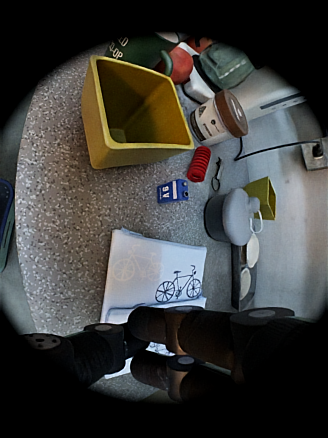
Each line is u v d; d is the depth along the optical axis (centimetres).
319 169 30.8
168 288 21.4
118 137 17.6
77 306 13.9
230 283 35.3
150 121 15.8
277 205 42.9
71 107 14.0
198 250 25.1
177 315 6.4
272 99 26.0
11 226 58.4
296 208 38.1
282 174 40.7
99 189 16.5
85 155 15.4
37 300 11.4
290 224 39.8
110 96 12.4
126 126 17.7
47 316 11.7
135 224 19.3
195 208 27.1
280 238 42.4
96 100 7.9
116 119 16.1
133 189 19.4
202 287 27.7
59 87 12.7
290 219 39.7
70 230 14.3
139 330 7.0
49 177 13.0
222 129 24.0
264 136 43.5
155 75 11.3
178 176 24.8
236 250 33.6
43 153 12.5
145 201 20.5
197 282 25.3
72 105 14.1
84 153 15.4
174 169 24.3
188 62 18.2
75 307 13.8
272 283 43.9
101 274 16.1
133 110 16.0
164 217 22.4
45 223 12.7
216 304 31.0
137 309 8.1
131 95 13.3
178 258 22.3
